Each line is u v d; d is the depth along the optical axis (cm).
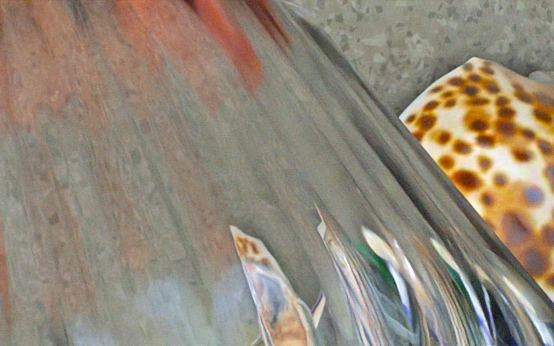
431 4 28.6
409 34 28.6
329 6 27.7
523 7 29.6
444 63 29.1
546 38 30.0
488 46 29.4
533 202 26.4
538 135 27.2
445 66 29.1
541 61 30.1
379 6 28.1
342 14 27.8
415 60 28.7
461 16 29.0
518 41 29.7
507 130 27.2
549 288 26.2
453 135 27.3
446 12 28.8
